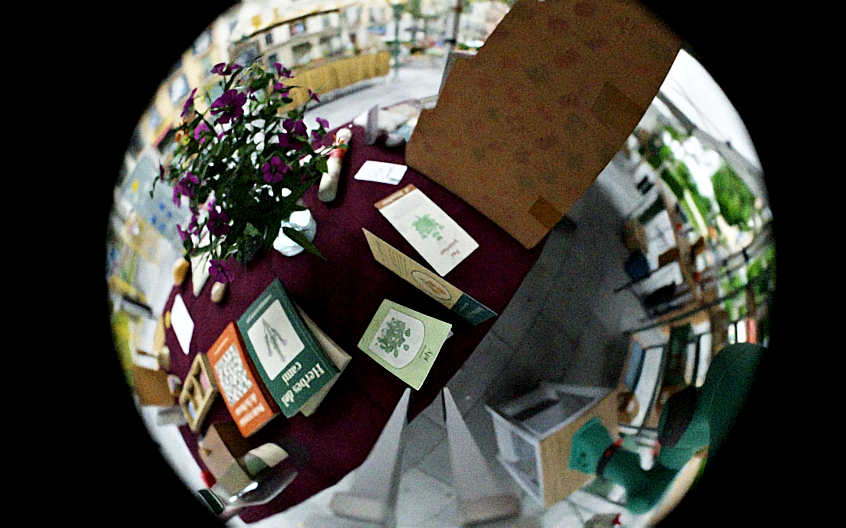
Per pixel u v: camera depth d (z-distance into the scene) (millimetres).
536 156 234
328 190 353
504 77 165
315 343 233
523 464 687
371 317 297
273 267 304
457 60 175
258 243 307
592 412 392
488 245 377
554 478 287
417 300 318
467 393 881
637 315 1182
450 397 122
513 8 65
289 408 180
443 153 351
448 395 125
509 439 661
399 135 472
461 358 287
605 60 65
